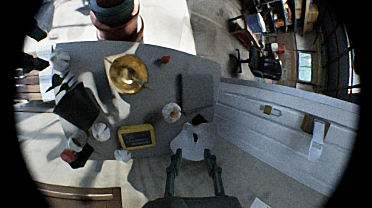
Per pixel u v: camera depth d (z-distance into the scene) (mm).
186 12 945
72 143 93
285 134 208
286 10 773
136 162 251
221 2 1192
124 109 214
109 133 178
